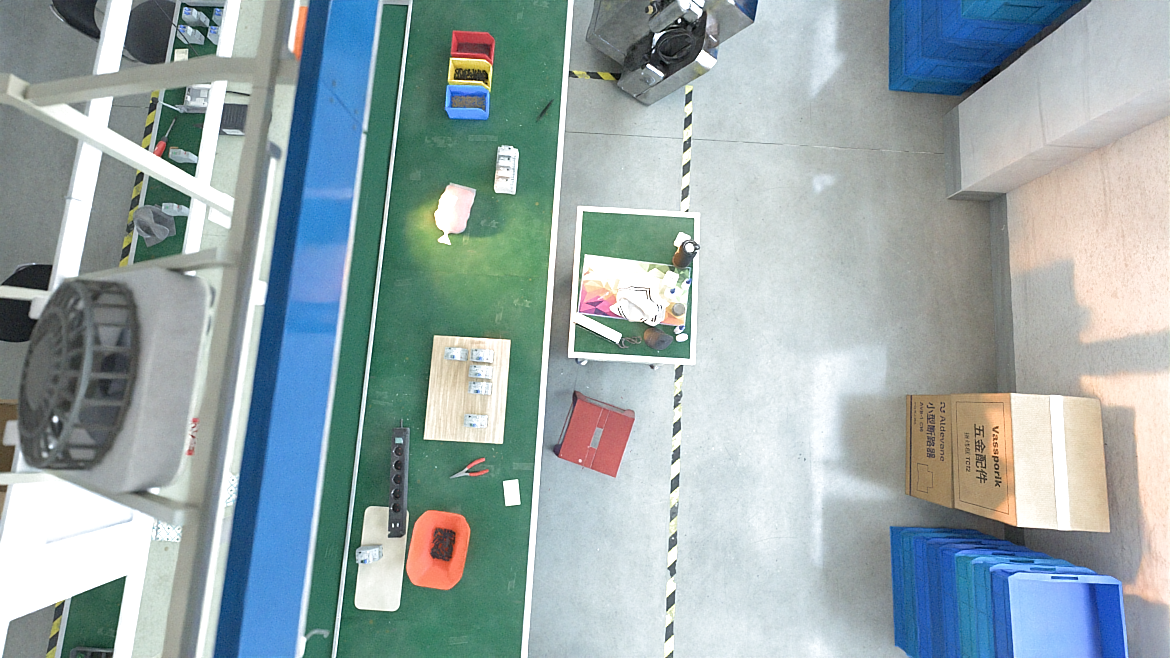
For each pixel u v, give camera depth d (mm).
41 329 834
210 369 761
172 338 797
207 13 2200
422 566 1862
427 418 1951
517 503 1925
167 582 1568
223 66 848
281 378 729
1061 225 2413
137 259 2054
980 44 2522
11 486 1032
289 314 739
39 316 872
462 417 1951
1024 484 2002
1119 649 1880
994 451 2111
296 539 794
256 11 1827
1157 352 1977
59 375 756
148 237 2065
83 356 746
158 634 1548
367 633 1865
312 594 1883
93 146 1151
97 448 778
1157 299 1988
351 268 2048
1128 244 2108
